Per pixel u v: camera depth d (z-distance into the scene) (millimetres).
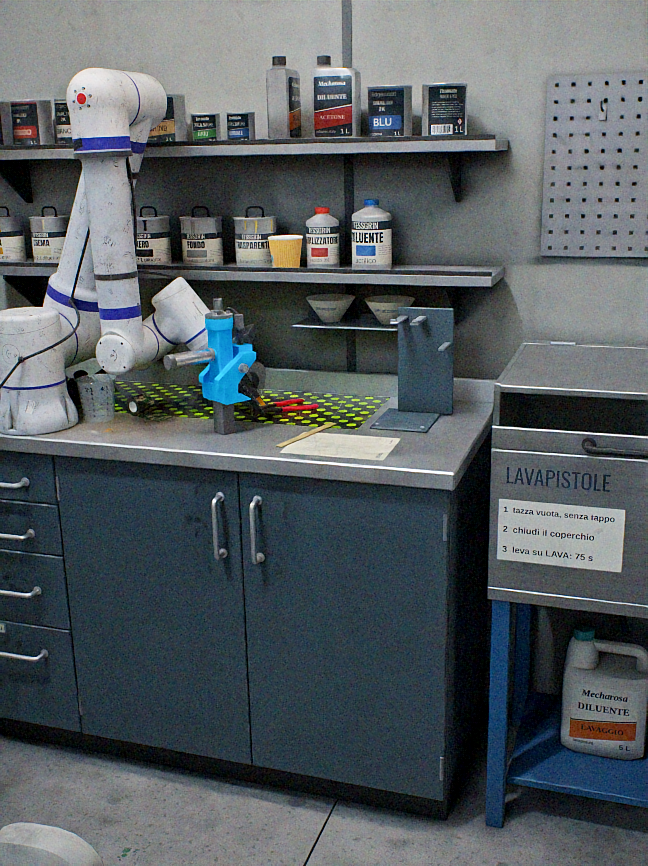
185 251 2610
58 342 2326
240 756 2454
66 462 2377
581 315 2479
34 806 2477
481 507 2520
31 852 708
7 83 2808
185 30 2601
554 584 2135
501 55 2372
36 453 2398
